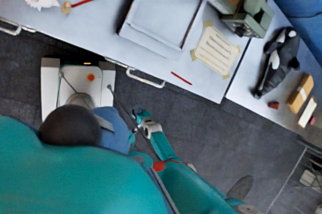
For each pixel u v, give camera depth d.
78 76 1.033
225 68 0.663
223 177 2.502
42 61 1.036
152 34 0.436
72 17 0.408
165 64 0.556
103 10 0.431
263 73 0.943
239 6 0.523
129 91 1.466
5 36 0.986
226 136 2.193
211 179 2.386
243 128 2.294
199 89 0.645
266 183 3.299
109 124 0.062
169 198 0.074
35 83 1.151
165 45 0.470
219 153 2.253
